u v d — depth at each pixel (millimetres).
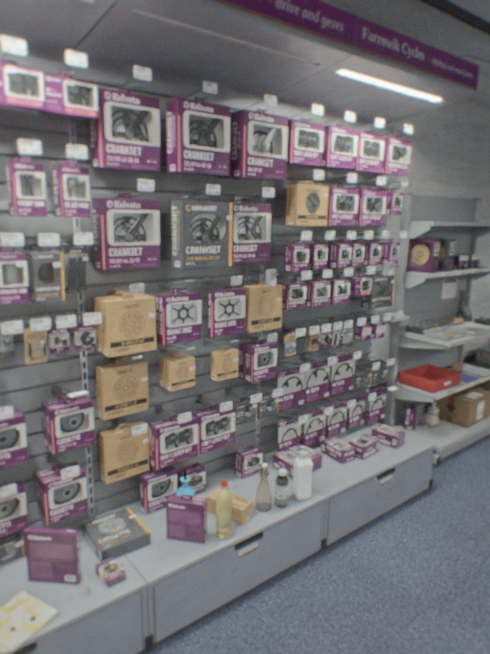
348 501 2629
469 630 2096
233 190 2470
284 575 2402
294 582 2357
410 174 3458
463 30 2953
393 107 2793
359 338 3049
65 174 1758
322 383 2954
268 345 2557
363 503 2722
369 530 2762
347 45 2022
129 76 2043
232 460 2796
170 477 2365
